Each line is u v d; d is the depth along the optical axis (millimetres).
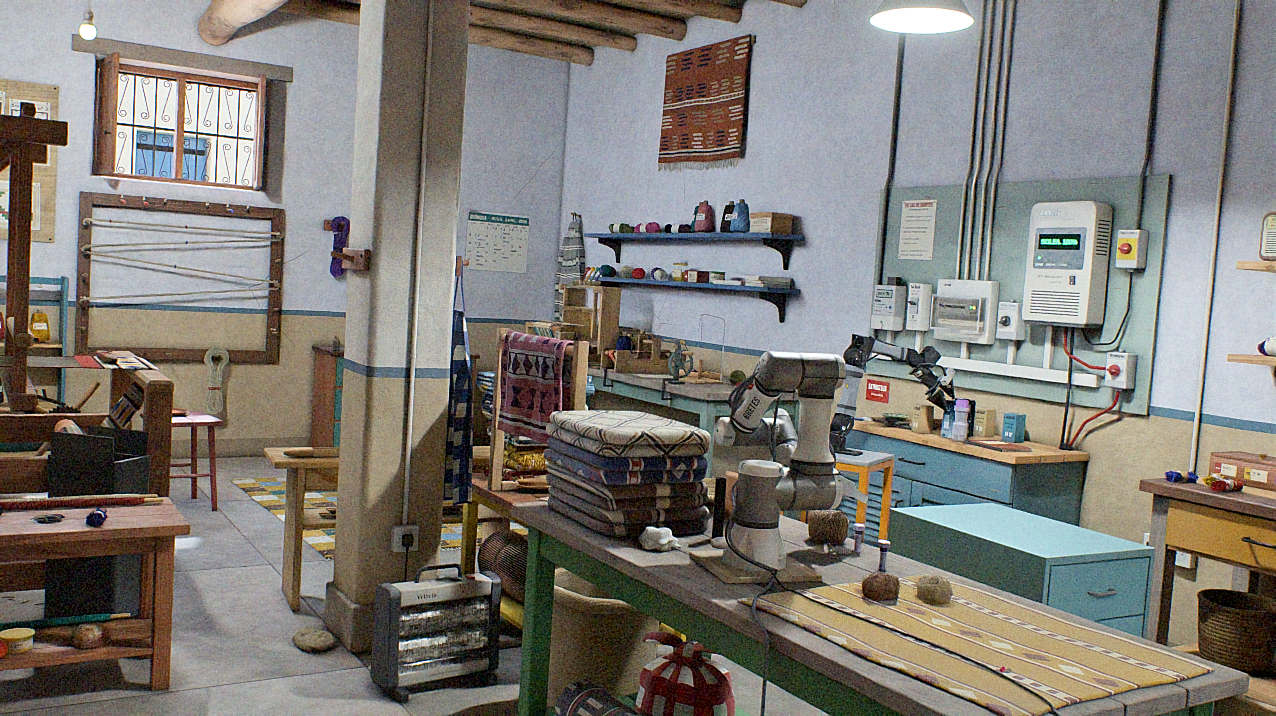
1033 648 1829
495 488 3864
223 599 4117
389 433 3640
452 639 3403
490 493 3847
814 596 2053
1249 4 3759
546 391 3487
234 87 7141
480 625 3492
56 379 6456
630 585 2315
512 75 7783
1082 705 1587
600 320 6724
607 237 7112
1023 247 4520
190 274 6789
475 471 4303
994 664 1735
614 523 2441
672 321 6780
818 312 5625
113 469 3545
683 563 2248
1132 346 4088
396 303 3612
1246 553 3127
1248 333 3739
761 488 2190
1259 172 3718
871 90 5330
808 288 5695
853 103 5437
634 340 6817
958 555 2889
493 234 7811
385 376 3615
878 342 4312
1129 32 4148
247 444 7059
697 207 6380
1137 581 2804
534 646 2693
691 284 6218
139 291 6647
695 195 6596
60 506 3281
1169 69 4007
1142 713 1627
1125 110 4156
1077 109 4337
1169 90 4005
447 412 3749
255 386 7052
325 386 6991
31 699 3101
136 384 4549
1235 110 3794
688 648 2717
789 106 5858
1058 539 2853
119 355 4720
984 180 4683
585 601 2960
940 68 4953
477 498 4049
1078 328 4288
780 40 5937
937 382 4398
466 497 3818
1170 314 3984
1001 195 4622
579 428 2520
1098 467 4223
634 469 2440
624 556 2274
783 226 5722
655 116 6997
